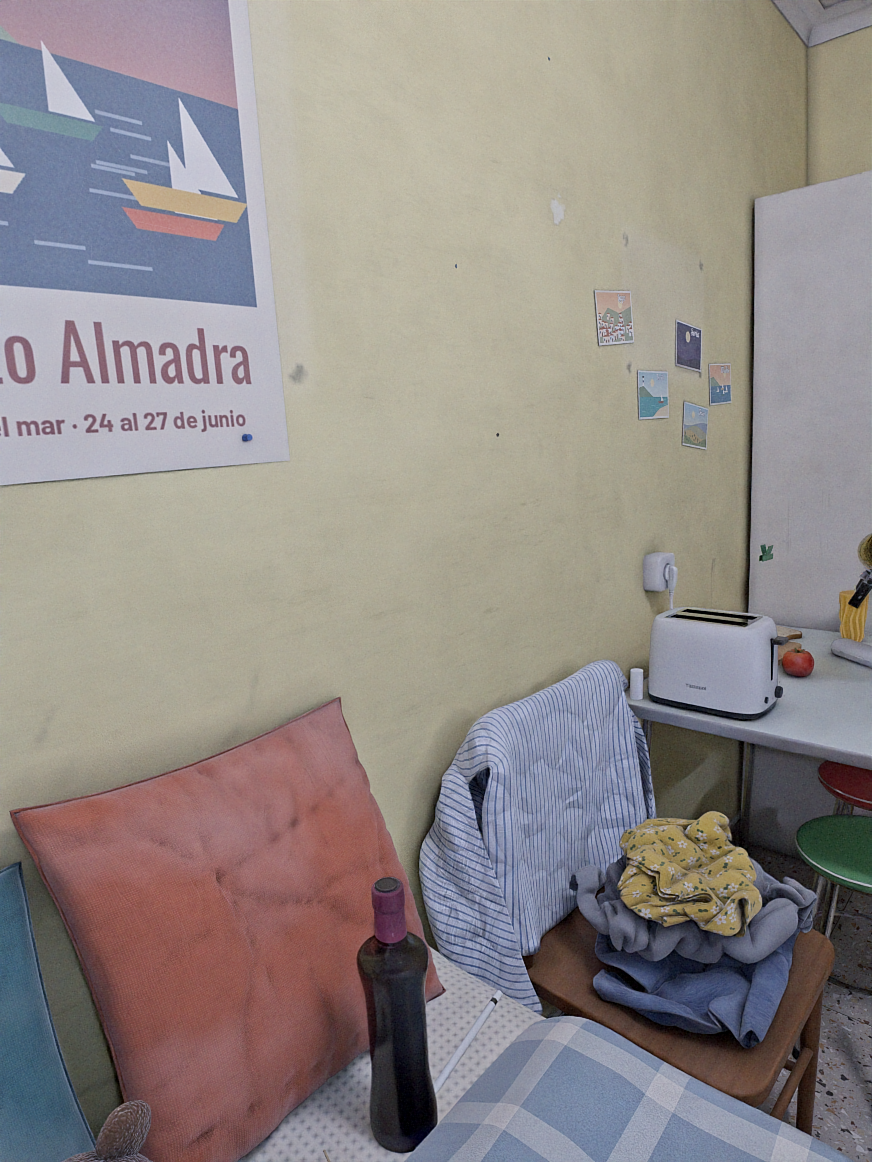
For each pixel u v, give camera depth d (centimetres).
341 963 75.4
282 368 86.2
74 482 69.6
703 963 109.4
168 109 72.5
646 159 147.1
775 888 106.8
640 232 147.5
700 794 199.0
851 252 175.8
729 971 102.2
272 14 80.5
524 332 121.0
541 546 130.1
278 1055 66.8
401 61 95.6
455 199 105.8
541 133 119.9
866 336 177.0
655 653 144.2
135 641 75.6
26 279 64.5
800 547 197.0
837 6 205.4
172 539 77.8
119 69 68.4
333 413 92.6
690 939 101.2
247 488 84.2
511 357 118.9
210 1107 61.8
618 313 143.0
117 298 70.8
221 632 83.2
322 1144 68.3
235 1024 65.0
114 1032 63.1
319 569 93.1
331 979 73.8
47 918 70.9
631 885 104.2
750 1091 87.4
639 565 159.2
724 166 176.7
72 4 64.5
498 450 118.5
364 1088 74.7
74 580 70.4
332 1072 73.2
